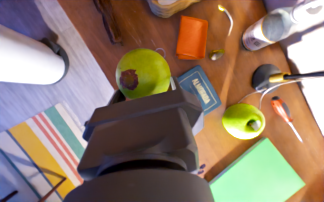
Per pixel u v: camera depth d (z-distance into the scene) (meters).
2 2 0.958
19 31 0.981
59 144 1.071
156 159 0.074
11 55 0.662
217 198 0.339
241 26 0.315
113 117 0.112
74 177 1.105
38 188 1.088
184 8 0.295
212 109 0.309
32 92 1.023
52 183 1.094
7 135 1.032
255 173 0.342
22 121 1.035
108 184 0.053
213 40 0.312
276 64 0.331
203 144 0.334
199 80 0.300
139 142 0.089
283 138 0.352
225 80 0.324
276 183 0.349
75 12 0.281
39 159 1.068
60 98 1.043
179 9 0.288
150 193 0.050
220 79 0.322
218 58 0.317
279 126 0.348
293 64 0.329
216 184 0.335
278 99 0.316
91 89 1.057
